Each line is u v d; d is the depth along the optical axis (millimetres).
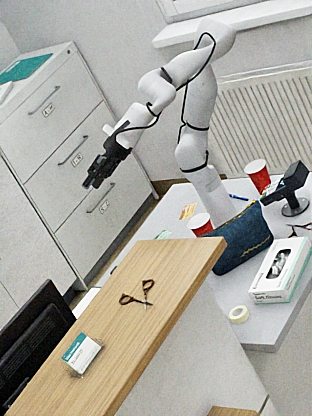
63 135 4468
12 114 4216
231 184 3147
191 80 2461
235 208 2953
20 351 2121
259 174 2916
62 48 4527
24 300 4196
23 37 4772
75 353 1984
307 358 2829
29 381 2129
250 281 2607
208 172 2827
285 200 2887
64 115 4481
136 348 1956
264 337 2363
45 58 4475
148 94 2369
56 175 4416
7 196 4153
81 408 1868
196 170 2821
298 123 4051
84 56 4627
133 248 2334
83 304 2937
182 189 3291
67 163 4479
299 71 3854
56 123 4435
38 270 4276
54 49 4585
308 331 2842
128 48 4430
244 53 4074
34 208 4301
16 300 4158
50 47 4660
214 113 4283
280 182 2785
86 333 2101
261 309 2470
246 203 2989
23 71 4469
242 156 4379
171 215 3166
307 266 2534
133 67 4497
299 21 3803
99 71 4642
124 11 4283
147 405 2089
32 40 4751
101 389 1891
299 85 3904
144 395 2083
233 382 2360
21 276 4191
